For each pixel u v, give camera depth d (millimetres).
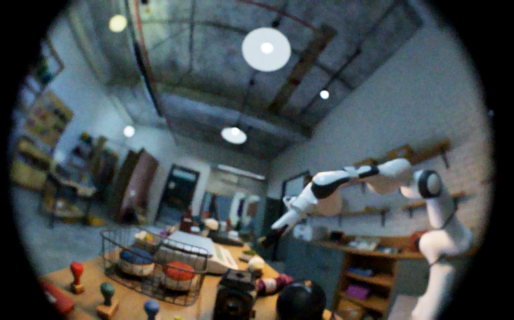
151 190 3609
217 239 862
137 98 2824
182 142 4487
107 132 2746
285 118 2940
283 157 4213
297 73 1840
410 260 385
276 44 699
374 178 320
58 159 717
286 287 229
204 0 894
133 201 2729
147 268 212
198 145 4636
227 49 1650
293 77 1932
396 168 293
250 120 2775
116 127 3112
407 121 853
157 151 4086
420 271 266
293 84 2069
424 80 549
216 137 4328
